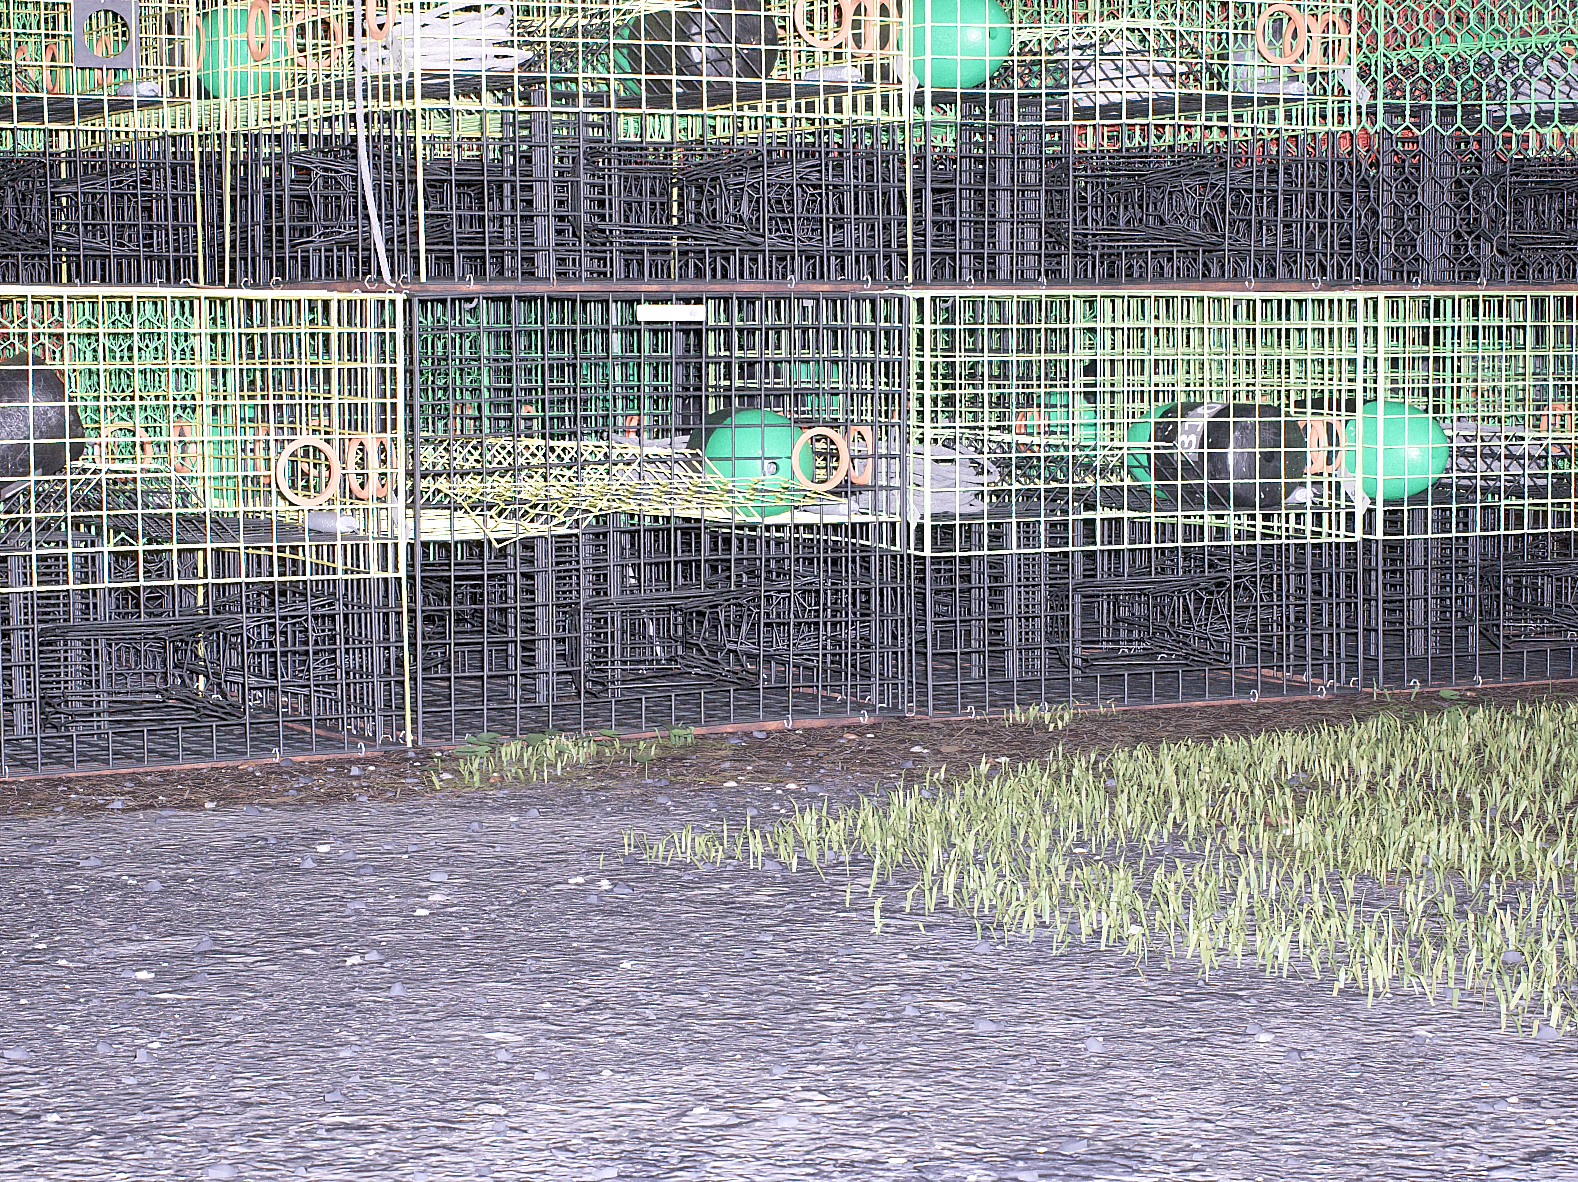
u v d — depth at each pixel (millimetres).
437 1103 2307
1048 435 5206
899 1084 2361
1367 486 4799
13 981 2728
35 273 5140
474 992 2681
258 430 4554
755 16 4568
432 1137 2212
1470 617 4930
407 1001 2647
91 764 3951
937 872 3247
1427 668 4936
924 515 4387
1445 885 3167
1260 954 2804
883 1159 2153
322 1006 2620
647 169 4861
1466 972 2755
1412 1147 2182
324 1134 2221
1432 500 4848
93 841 3445
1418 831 3409
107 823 3565
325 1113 2279
